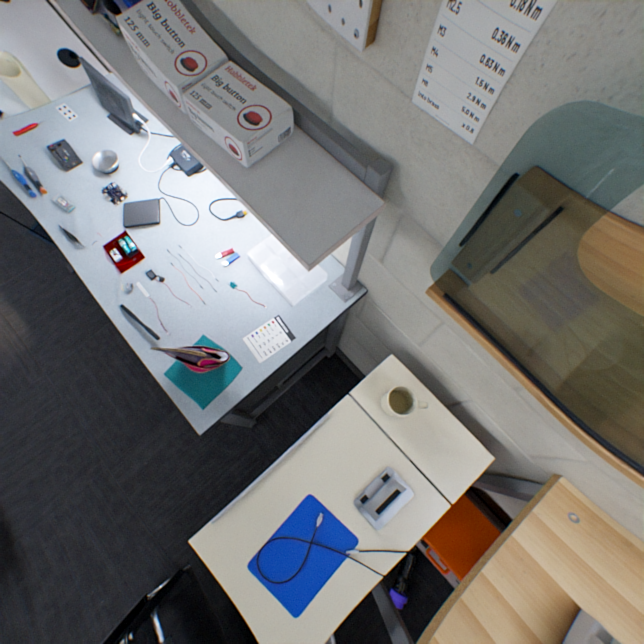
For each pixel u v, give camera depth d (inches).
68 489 65.30
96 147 45.77
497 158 17.22
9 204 83.11
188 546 62.52
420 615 59.36
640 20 12.59
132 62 27.37
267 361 37.47
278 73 26.06
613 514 31.98
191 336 38.31
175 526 63.48
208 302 39.41
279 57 24.74
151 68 25.17
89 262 40.96
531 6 13.55
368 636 58.61
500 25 14.19
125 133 46.38
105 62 27.81
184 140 25.26
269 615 34.25
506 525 59.60
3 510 64.73
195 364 36.05
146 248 41.38
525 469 38.87
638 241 14.96
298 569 35.36
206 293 39.71
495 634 30.09
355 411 39.80
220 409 36.11
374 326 45.91
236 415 47.79
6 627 60.73
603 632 29.58
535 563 31.36
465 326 25.11
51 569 62.02
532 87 14.41
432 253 26.55
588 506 32.63
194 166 43.27
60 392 70.47
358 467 38.15
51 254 79.40
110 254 41.21
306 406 69.39
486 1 14.22
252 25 24.91
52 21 57.07
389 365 41.24
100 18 28.19
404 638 34.11
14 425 68.72
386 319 41.43
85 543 62.78
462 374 35.86
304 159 24.62
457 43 15.36
